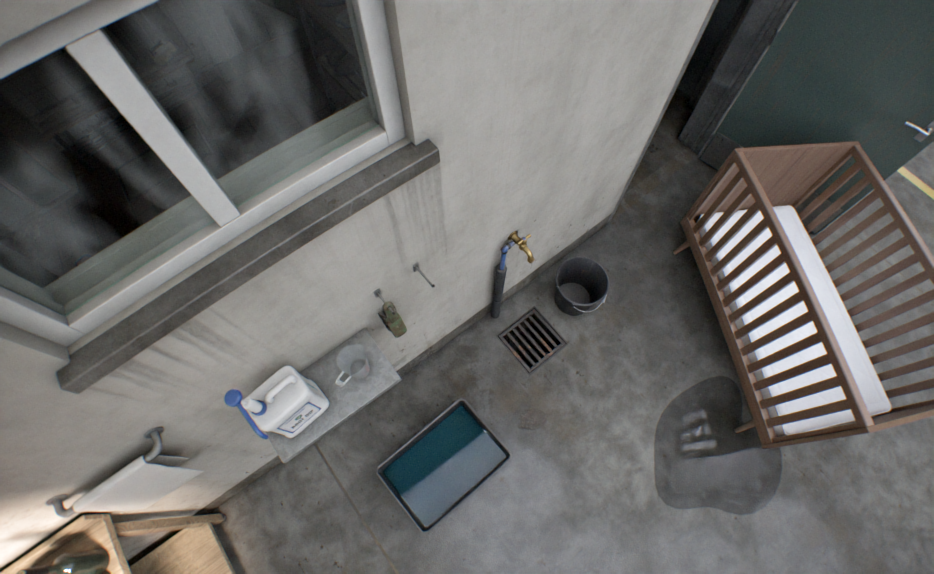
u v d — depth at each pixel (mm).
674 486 2102
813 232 2764
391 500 2096
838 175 2383
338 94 3400
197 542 1818
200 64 3370
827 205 2560
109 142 3045
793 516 2008
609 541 1995
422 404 2316
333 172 979
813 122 2288
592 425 2255
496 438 2131
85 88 2900
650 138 2102
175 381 1082
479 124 1131
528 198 1693
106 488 1097
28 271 2123
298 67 3574
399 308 1684
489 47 933
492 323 2521
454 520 2054
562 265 2399
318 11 2306
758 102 2448
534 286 2623
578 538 2006
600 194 2248
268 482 2127
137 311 844
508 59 1004
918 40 1685
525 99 1175
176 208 959
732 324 2218
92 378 808
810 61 2083
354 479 2141
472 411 2197
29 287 798
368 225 1152
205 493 1813
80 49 490
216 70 3491
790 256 1731
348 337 1582
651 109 1822
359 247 1201
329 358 1556
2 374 697
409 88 880
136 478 1150
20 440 840
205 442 1451
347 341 1585
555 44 1069
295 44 3601
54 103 2821
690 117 2952
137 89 575
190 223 939
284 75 3532
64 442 947
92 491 1090
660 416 2266
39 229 2862
